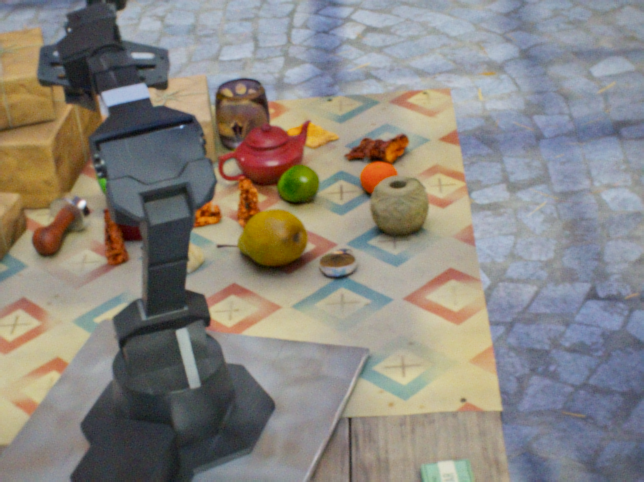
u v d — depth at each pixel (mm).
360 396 1661
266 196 2086
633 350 3004
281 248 1872
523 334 3091
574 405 2865
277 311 1827
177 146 1305
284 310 1828
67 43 1490
